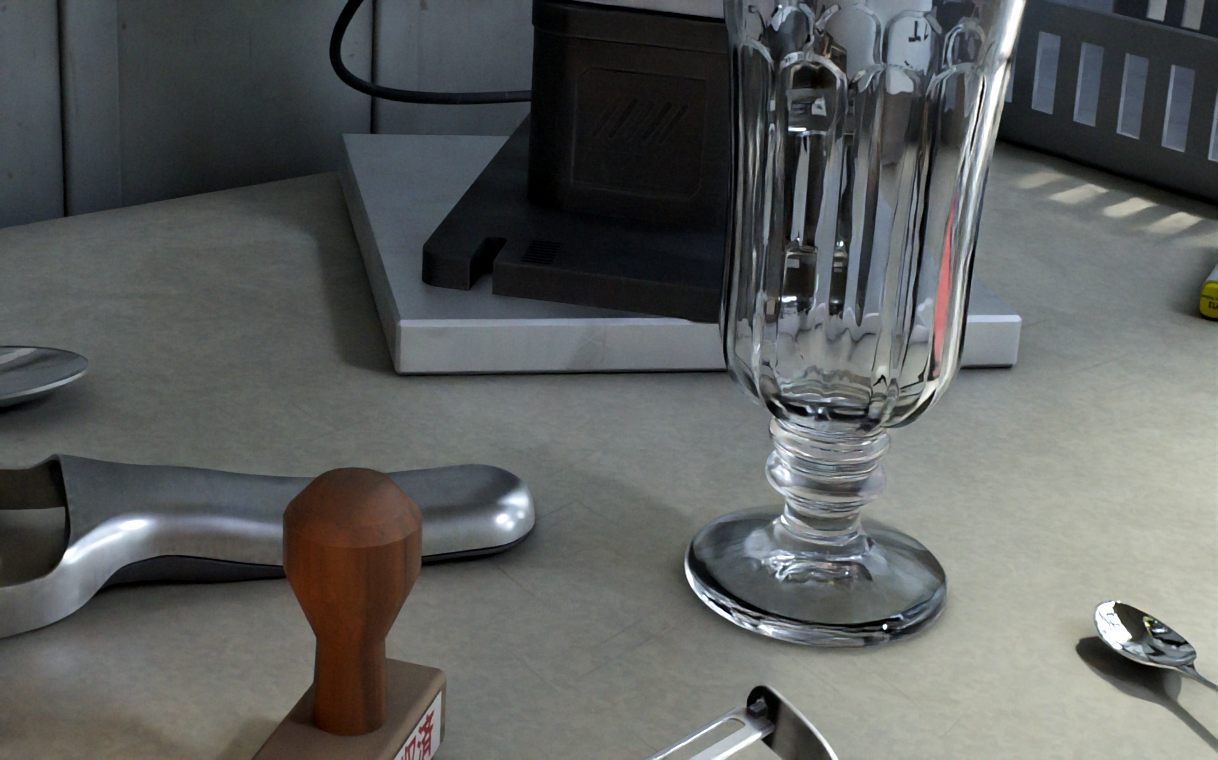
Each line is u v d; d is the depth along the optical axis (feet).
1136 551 1.861
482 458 1.943
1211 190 2.943
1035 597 1.760
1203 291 2.469
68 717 1.472
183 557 1.647
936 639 1.677
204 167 2.728
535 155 2.371
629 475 1.932
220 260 2.412
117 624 1.600
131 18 2.591
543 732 1.500
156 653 1.564
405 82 2.912
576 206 2.361
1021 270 2.605
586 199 2.356
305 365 2.128
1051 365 2.293
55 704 1.487
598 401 2.096
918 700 1.583
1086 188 2.988
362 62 2.865
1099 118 3.058
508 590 1.700
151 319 2.217
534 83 2.354
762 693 1.417
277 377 2.092
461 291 2.192
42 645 1.562
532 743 1.485
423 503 1.725
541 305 2.170
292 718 1.356
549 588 1.709
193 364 2.107
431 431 1.994
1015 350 2.263
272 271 2.390
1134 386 2.250
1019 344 2.349
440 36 2.951
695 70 2.290
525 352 2.136
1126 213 2.881
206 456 1.901
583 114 2.329
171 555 1.645
